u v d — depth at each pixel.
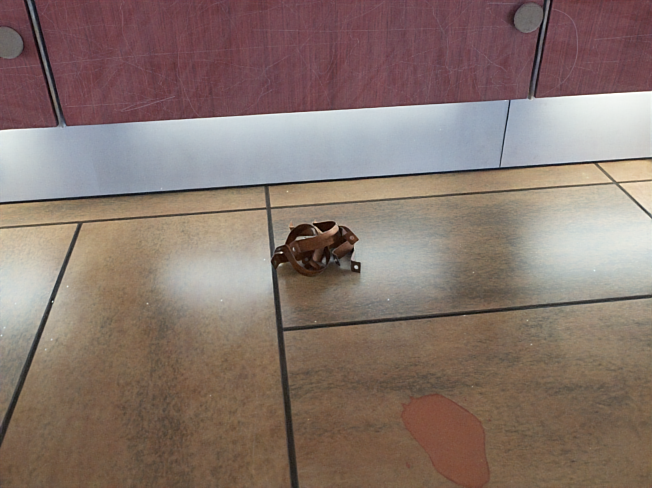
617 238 0.972
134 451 0.658
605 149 1.166
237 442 0.665
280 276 0.905
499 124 1.112
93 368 0.758
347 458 0.647
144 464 0.644
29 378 0.746
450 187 1.113
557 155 1.161
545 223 1.011
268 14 0.887
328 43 0.919
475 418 0.687
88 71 0.900
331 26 0.906
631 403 0.701
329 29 0.908
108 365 0.762
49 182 1.072
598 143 1.157
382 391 0.721
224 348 0.784
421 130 1.101
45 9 0.849
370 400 0.710
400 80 0.962
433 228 1.004
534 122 1.118
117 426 0.685
